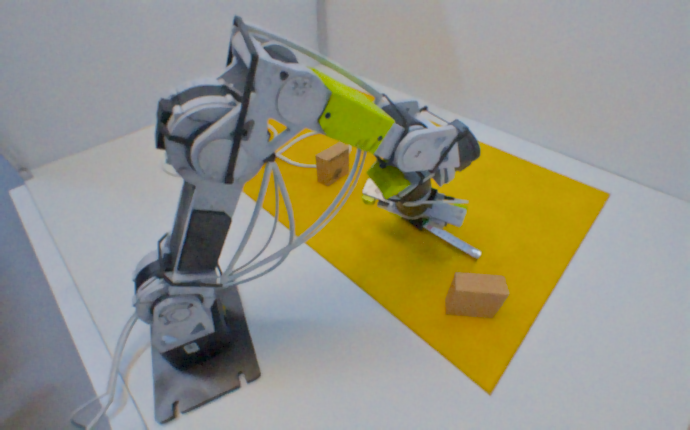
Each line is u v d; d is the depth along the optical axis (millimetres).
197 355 414
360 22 1000
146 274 340
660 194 679
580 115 717
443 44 852
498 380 420
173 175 726
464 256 563
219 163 251
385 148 334
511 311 488
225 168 256
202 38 864
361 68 1093
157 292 326
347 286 521
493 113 853
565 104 727
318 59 315
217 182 275
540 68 725
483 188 692
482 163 756
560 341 457
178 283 320
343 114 280
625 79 633
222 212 296
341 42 1096
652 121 637
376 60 1032
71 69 705
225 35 903
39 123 712
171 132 232
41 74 675
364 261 555
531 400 404
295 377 423
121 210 646
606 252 570
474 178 716
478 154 415
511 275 535
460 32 806
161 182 708
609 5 596
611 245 581
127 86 796
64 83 709
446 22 818
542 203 658
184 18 811
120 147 806
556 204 656
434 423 387
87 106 759
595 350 448
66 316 488
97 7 686
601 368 431
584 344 454
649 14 567
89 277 534
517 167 744
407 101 386
